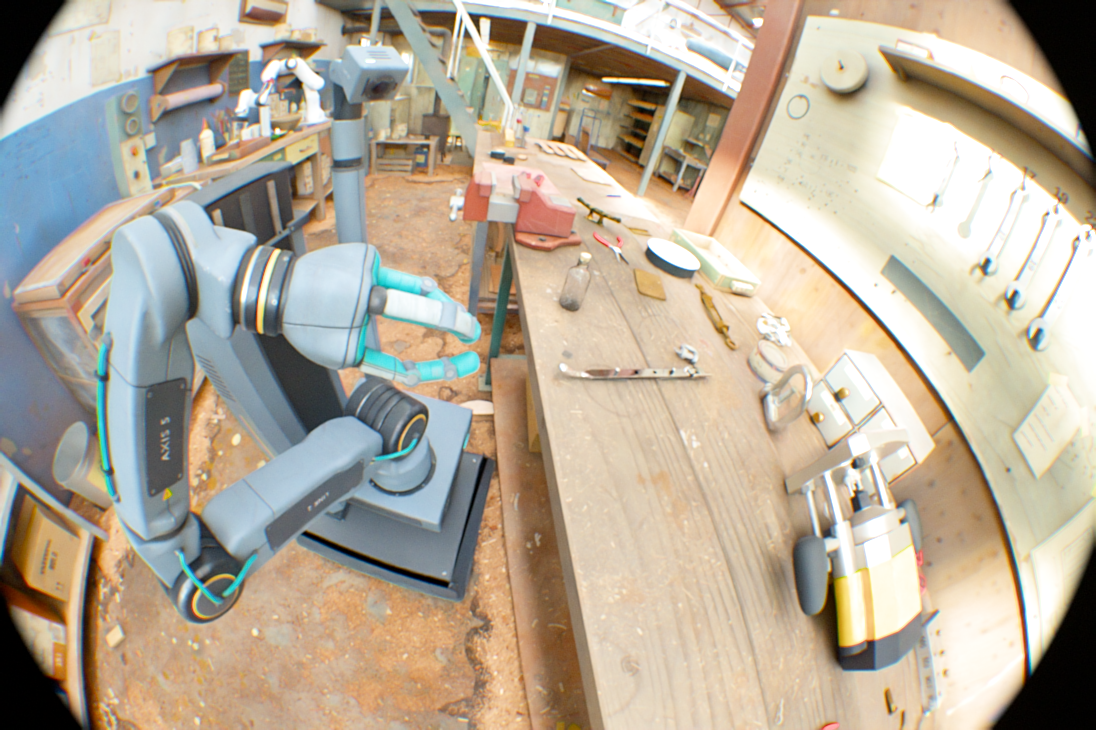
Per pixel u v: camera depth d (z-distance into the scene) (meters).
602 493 0.331
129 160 0.489
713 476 0.370
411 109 5.326
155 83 0.518
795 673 0.176
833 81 0.418
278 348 0.411
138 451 0.103
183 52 0.516
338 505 0.703
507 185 1.197
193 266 0.124
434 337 1.644
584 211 0.961
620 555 0.283
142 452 0.107
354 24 2.539
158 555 0.112
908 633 0.109
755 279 0.797
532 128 6.071
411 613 0.772
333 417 0.631
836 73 0.400
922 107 0.229
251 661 0.453
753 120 0.759
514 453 1.075
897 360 0.436
